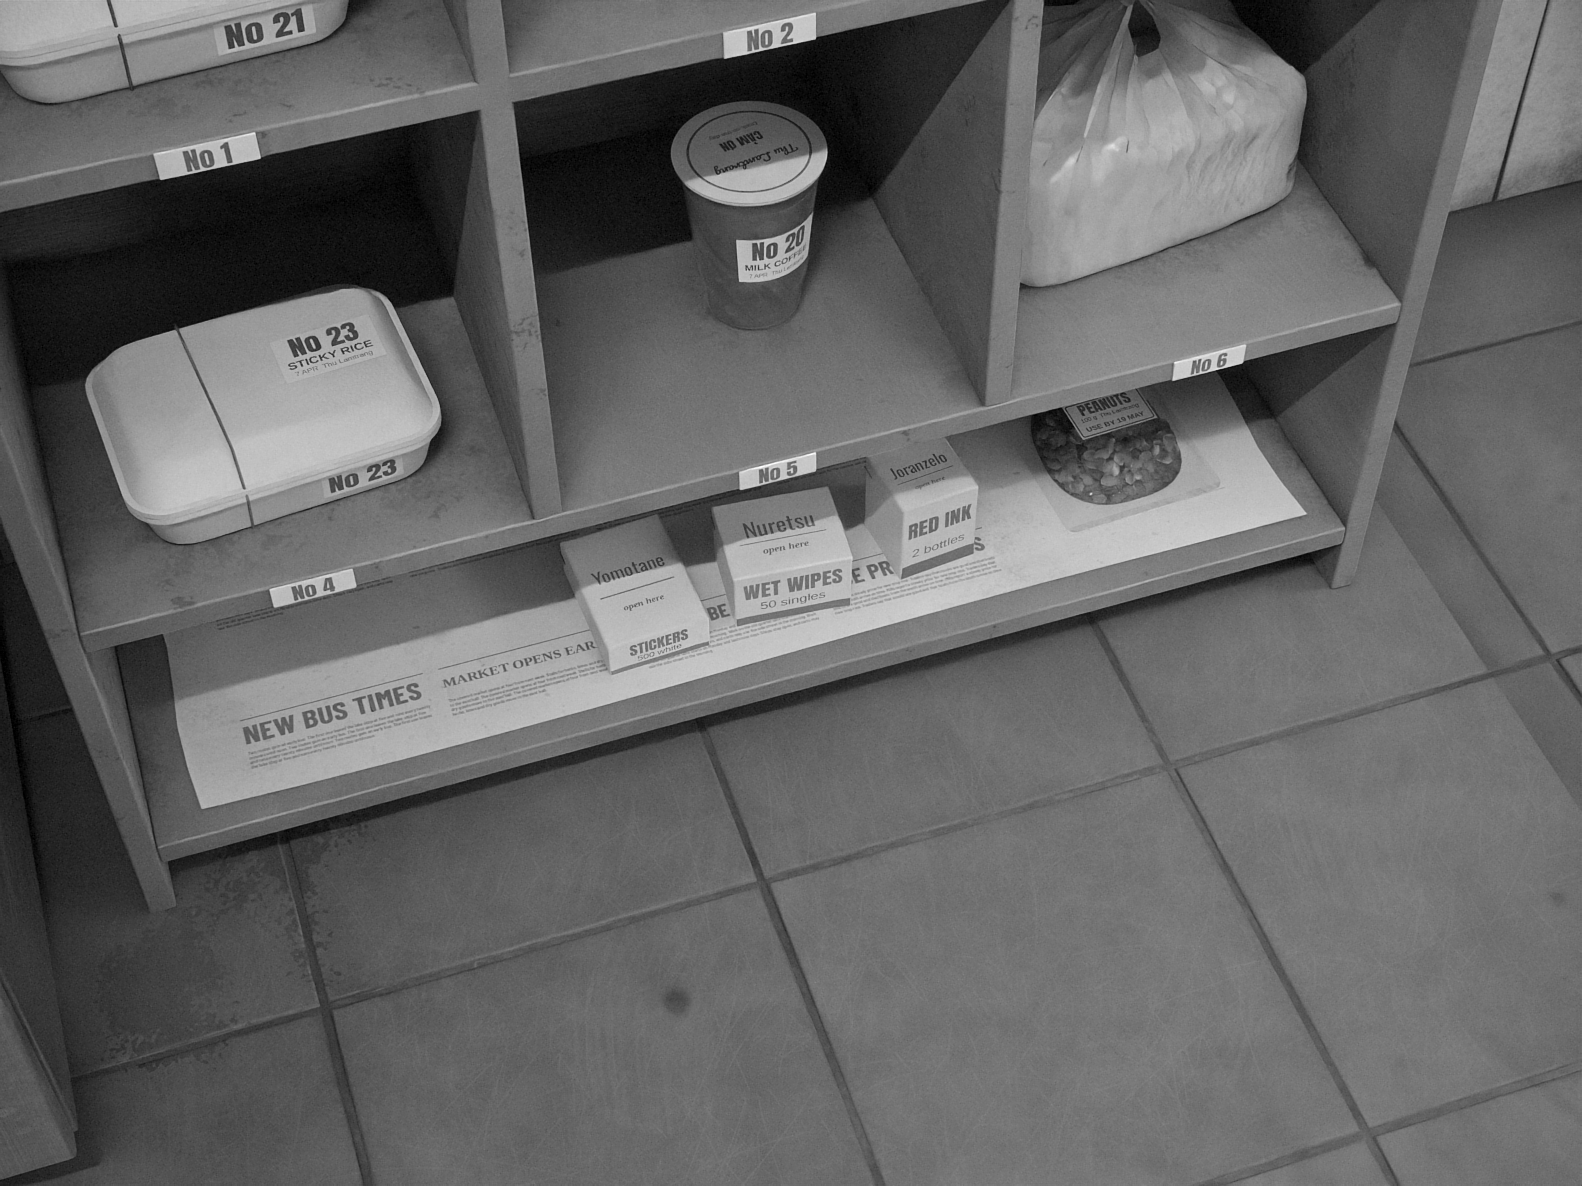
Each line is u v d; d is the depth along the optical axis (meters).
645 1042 1.597
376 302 1.531
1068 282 1.627
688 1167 1.541
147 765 1.655
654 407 1.557
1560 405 1.954
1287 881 1.672
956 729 1.756
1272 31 1.694
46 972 1.531
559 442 1.538
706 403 1.559
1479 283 2.044
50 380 1.576
